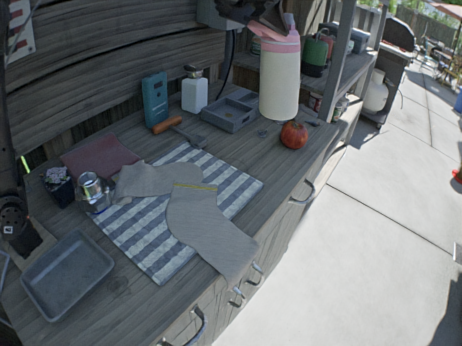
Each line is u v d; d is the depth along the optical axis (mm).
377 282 1229
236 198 516
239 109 764
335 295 1189
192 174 555
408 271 1264
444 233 1469
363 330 1022
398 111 2956
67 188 455
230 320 932
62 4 373
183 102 750
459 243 1386
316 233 1495
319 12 1653
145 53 611
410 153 2225
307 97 1668
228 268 402
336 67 708
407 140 2411
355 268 1308
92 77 523
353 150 2164
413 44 2014
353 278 1260
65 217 451
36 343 262
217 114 692
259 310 1137
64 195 454
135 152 610
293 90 448
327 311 1123
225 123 681
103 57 520
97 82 541
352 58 1184
